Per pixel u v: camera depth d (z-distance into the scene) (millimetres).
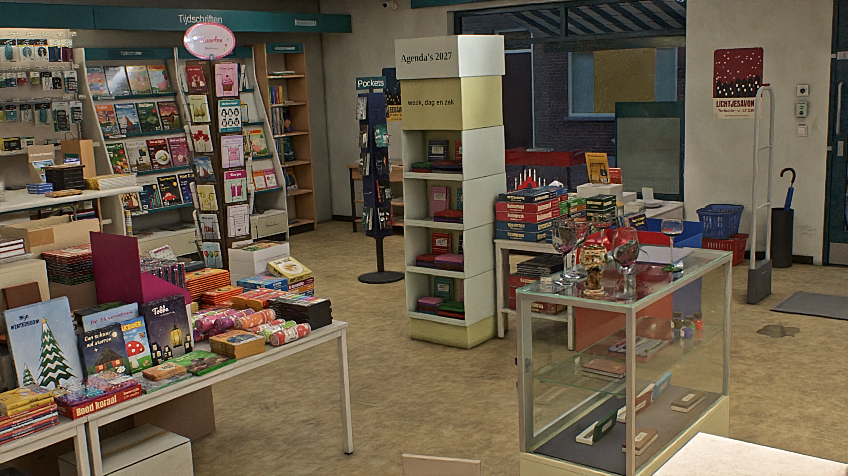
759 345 5394
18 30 7467
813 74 7172
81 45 8006
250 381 5140
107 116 8092
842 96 7070
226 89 5939
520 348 2978
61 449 3753
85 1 8001
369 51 9987
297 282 5876
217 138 5975
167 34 8717
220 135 5986
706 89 7726
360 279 7503
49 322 3146
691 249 3416
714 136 7755
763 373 4911
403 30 9641
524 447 3041
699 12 7646
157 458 3332
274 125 9531
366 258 8456
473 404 4638
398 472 3884
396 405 4670
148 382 3255
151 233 8331
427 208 5861
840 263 7300
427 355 5475
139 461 3363
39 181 6222
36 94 7638
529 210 5456
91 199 6450
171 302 3535
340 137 10491
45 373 3123
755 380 4810
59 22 7310
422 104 5468
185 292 3650
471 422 4402
